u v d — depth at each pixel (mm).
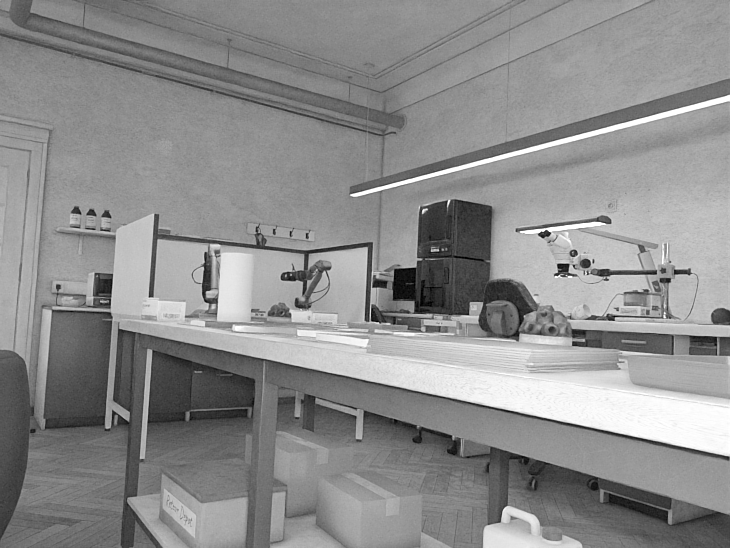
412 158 6253
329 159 6323
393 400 911
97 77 5070
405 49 5423
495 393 663
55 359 4262
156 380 4648
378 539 1781
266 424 1290
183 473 1935
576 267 3690
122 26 5136
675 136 3908
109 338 4466
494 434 736
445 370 734
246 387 5057
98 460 3478
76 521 2496
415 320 4871
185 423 4707
